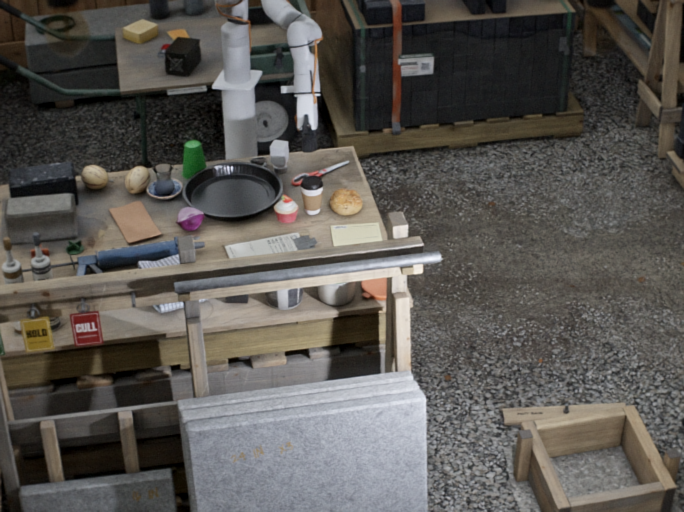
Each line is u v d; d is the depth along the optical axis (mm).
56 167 3828
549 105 5541
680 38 5812
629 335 4537
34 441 3241
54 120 5798
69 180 3785
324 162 4026
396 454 3264
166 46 5437
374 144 5475
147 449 3613
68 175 3791
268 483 3228
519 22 5277
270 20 5613
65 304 3043
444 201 5232
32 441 3240
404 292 3259
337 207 3772
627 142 5619
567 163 5476
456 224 5099
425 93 5393
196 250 3650
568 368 4395
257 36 5521
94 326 3050
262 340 3450
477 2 5224
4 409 3180
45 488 3231
